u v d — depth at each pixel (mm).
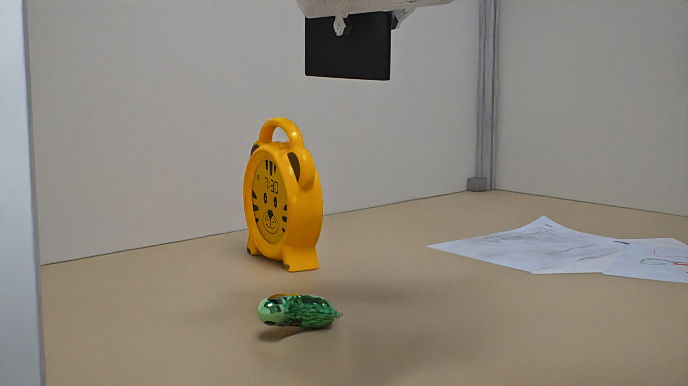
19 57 148
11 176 149
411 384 992
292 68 1769
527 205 1966
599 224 1779
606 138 1952
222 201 1697
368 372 1026
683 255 1534
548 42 2022
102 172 1534
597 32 1940
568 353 1085
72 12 1469
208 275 1422
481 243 1623
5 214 149
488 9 2082
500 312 1239
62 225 1498
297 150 1423
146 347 1106
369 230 1730
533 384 992
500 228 1746
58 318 1216
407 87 1977
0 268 149
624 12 1894
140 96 1564
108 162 1539
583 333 1154
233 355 1079
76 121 1494
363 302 1284
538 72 2047
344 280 1394
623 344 1115
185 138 1631
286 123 1452
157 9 1567
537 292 1331
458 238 1665
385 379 1006
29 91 150
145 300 1294
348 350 1095
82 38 1485
